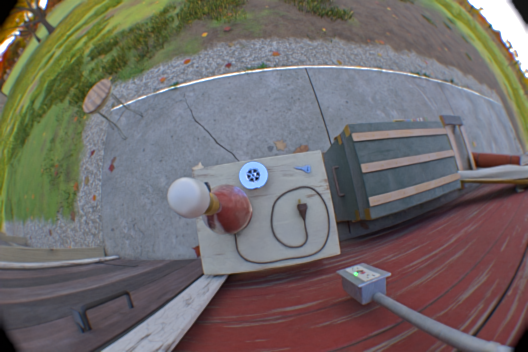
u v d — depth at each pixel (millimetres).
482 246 237
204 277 572
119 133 1245
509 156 645
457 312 123
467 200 873
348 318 266
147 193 1218
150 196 1213
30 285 171
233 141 1299
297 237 579
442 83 1517
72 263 631
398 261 462
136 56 1540
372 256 613
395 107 1382
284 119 1337
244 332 284
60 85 1617
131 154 1290
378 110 1367
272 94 1389
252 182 573
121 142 1318
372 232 1115
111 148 1308
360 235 1135
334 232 581
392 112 1367
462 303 132
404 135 806
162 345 167
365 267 334
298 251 569
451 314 130
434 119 1370
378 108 1372
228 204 406
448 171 769
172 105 1383
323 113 1350
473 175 697
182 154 1282
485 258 187
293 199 607
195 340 250
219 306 423
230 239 579
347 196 953
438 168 773
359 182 804
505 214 266
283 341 239
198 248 1132
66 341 85
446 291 197
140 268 799
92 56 1657
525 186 261
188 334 270
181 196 220
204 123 1336
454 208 833
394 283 336
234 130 1319
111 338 163
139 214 1182
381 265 486
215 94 1396
